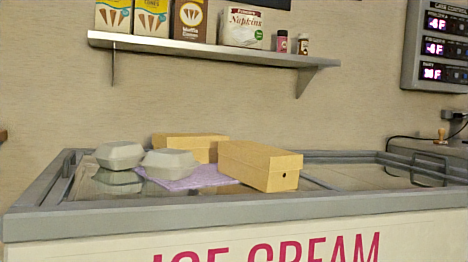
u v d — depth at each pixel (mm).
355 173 1188
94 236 581
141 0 1126
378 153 1587
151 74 1289
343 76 1598
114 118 1256
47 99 1174
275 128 1496
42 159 1185
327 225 750
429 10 1628
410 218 837
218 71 1381
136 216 598
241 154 854
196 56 1308
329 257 759
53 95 1179
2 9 1106
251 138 1459
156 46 1106
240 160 857
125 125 1272
